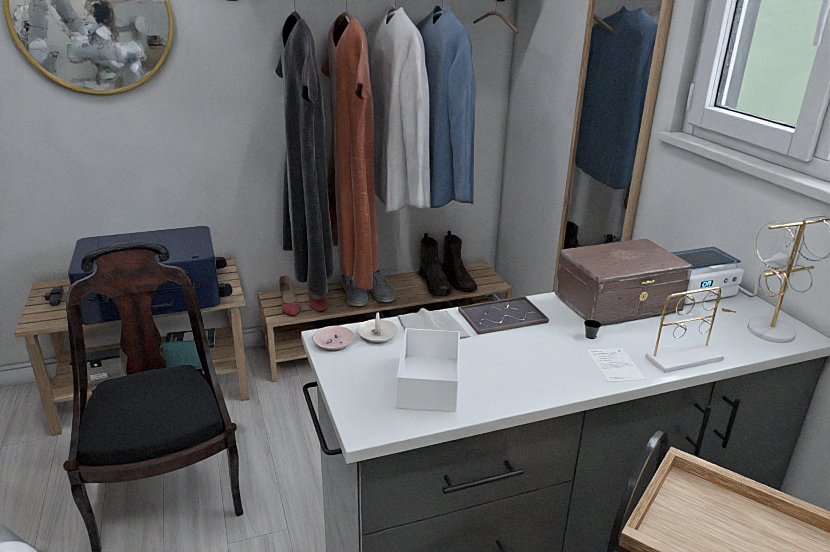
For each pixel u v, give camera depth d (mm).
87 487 2306
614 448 1512
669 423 1542
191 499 2266
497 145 3157
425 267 3159
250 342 3136
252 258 2973
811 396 1697
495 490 1433
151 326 2221
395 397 1372
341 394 1377
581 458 1487
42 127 2468
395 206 2573
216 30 2531
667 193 2127
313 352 1520
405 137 2418
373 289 2994
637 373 1470
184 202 2764
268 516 2206
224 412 2118
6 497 2255
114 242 2532
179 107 2601
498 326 1635
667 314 1724
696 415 1565
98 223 2682
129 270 2150
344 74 2375
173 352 2671
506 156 3165
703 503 1225
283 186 2812
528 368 1481
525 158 2990
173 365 2683
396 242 3192
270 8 2563
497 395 1386
